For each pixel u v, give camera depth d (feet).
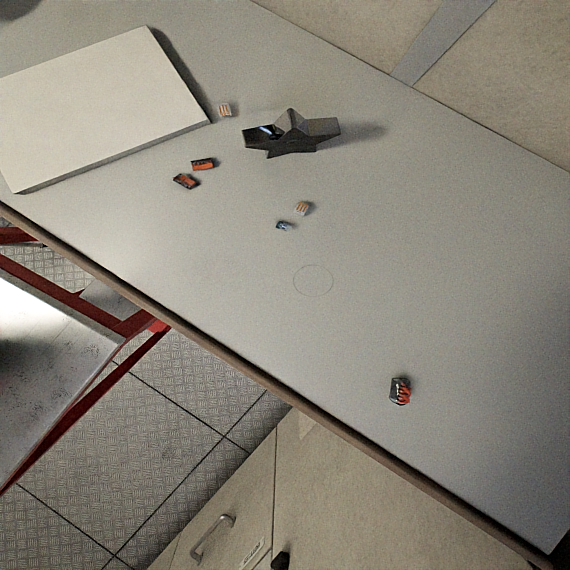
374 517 1.524
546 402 0.999
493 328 1.032
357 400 1.004
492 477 0.970
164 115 1.090
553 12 0.656
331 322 1.038
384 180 1.105
